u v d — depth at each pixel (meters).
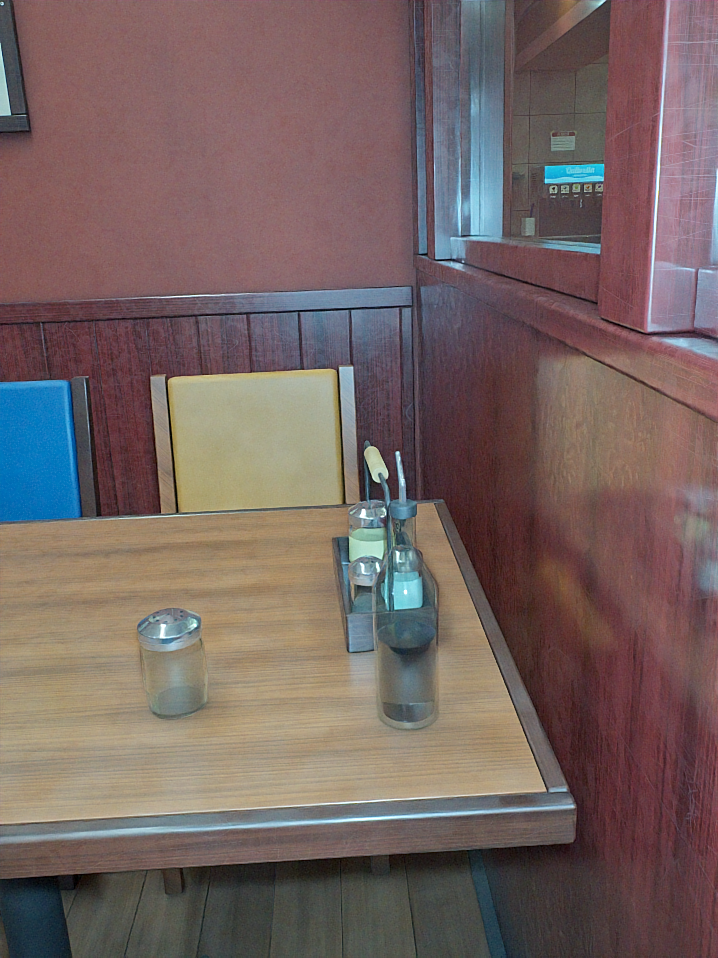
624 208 0.671
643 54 0.616
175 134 2.173
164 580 1.105
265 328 2.320
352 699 0.813
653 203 0.614
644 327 0.642
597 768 0.840
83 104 2.143
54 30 2.092
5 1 2.047
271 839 0.653
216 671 0.874
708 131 0.600
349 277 2.296
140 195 2.212
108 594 1.069
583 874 0.911
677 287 0.631
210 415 1.747
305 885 1.582
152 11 2.088
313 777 0.701
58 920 1.118
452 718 0.775
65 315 2.280
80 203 2.212
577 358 0.838
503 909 1.419
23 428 1.766
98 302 2.274
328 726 0.771
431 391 2.073
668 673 0.643
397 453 0.723
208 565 1.148
